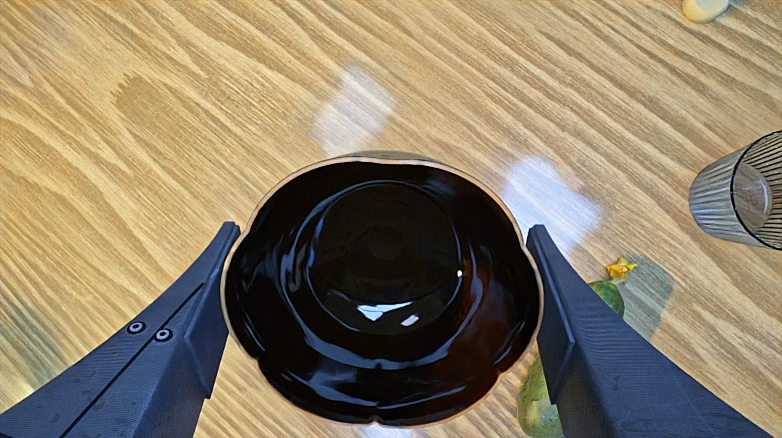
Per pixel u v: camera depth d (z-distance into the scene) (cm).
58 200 53.1
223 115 51.0
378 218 17.1
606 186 45.9
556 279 13.3
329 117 49.5
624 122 45.9
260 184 50.2
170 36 52.1
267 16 50.8
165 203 51.5
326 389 15.9
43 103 53.8
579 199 46.2
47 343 52.7
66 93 53.4
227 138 50.8
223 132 50.9
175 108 51.7
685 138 45.1
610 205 45.8
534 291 13.6
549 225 46.4
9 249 53.7
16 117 54.1
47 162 53.4
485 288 16.4
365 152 13.4
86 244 52.5
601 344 11.4
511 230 13.0
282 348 15.7
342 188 16.2
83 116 53.1
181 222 51.2
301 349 16.3
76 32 53.6
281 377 15.2
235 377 49.8
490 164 47.3
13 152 54.0
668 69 45.5
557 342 12.5
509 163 47.1
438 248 17.2
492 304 16.0
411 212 16.9
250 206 50.3
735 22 44.9
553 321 12.9
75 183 52.9
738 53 44.8
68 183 53.0
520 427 46.1
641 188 45.5
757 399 43.5
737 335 44.0
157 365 10.9
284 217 15.6
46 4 54.2
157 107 52.0
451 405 15.3
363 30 49.4
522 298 14.4
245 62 50.9
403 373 16.7
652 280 45.1
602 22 46.5
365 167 15.4
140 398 10.2
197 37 51.7
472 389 15.1
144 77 52.3
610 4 46.4
